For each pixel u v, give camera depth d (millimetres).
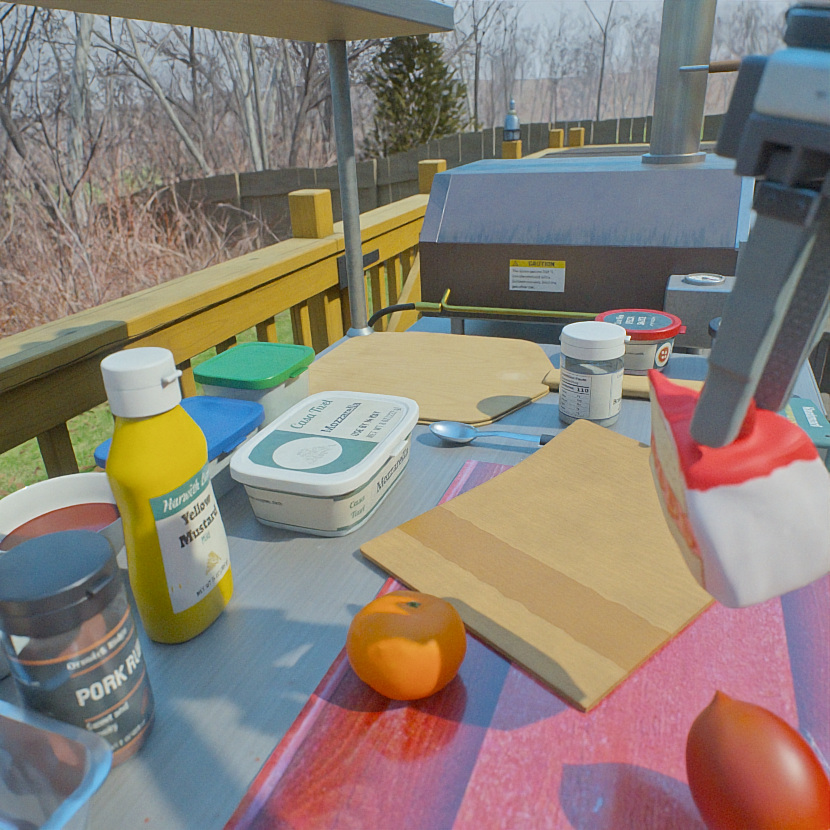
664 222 1048
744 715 299
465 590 485
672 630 440
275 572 528
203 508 454
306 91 14499
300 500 551
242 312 1558
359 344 1023
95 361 1183
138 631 475
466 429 725
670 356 920
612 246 1063
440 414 764
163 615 446
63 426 1183
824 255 286
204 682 429
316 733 385
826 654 421
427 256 1179
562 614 458
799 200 237
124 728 369
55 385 1113
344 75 925
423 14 781
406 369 901
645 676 411
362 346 1013
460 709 395
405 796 347
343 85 929
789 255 246
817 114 221
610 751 366
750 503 302
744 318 265
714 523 302
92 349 1155
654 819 331
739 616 455
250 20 680
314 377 904
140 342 1276
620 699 397
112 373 398
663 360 858
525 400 791
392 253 2300
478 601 474
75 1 530
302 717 396
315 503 547
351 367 918
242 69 13182
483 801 343
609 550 520
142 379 400
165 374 409
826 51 222
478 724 385
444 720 389
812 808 276
